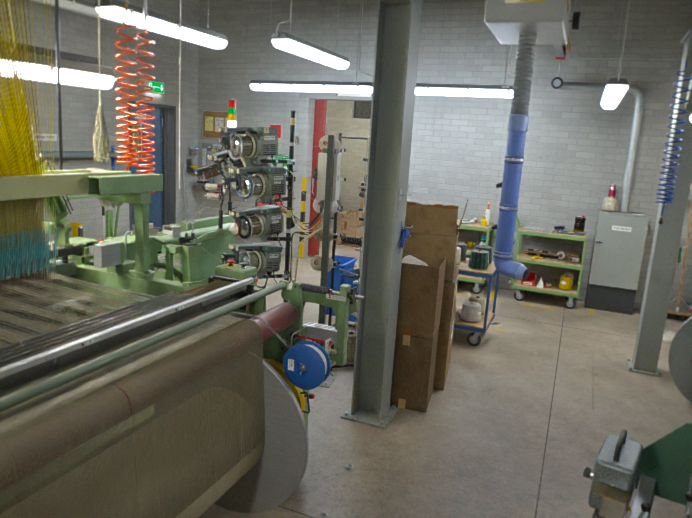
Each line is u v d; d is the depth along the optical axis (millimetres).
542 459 3248
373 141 3309
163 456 1774
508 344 5169
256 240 8561
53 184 2532
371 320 3559
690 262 6357
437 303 3650
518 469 3131
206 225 4407
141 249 3038
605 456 1434
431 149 7299
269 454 2387
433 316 3611
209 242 4474
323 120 8057
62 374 1551
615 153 6473
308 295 2691
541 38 3210
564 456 3292
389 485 2917
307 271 7536
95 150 2946
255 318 2333
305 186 8104
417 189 7460
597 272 6429
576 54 6456
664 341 5510
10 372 1524
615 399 4115
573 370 4631
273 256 4232
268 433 2370
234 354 2116
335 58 5178
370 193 3380
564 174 6727
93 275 3204
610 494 1407
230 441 2131
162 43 7681
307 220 8320
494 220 7139
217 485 2082
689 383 3809
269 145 3943
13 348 1711
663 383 4459
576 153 6636
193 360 1905
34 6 5841
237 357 2134
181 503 1877
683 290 6432
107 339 1910
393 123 3292
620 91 4227
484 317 4938
